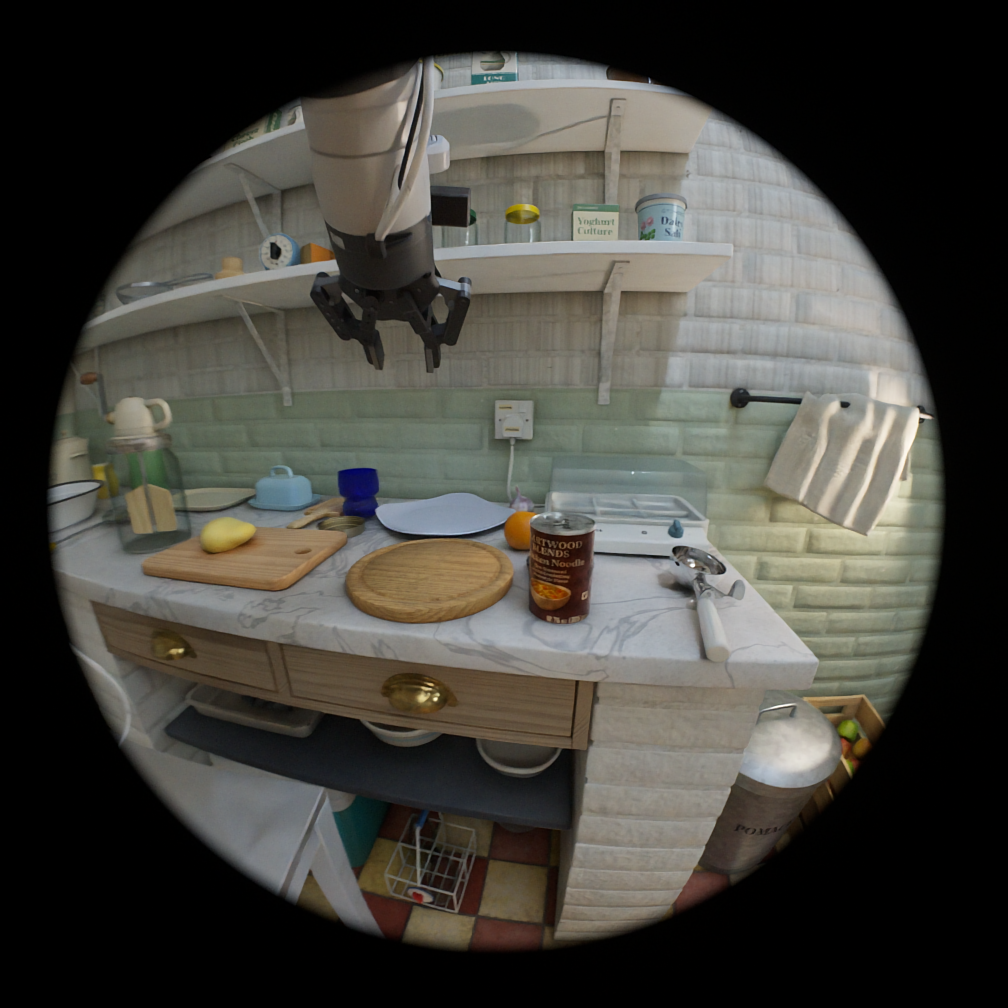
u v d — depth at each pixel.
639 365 0.838
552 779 0.690
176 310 0.806
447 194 0.293
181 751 0.785
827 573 0.883
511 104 0.588
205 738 0.736
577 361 0.857
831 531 0.856
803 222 0.699
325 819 0.362
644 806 0.514
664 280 0.706
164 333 0.998
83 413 1.133
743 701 0.445
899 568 0.845
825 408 0.695
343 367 0.944
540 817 0.617
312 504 0.937
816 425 0.711
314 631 0.449
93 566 0.562
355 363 0.937
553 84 0.534
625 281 0.728
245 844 0.293
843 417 0.703
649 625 0.442
